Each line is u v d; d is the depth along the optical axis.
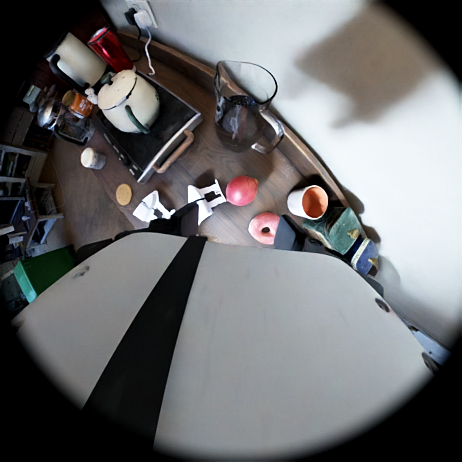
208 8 0.089
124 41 0.208
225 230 0.343
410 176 0.115
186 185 0.324
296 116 0.234
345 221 0.233
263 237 0.329
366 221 0.294
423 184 0.099
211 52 0.195
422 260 0.154
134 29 0.171
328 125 0.193
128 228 1.151
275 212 0.349
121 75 0.130
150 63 0.257
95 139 0.279
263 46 0.131
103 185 0.299
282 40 0.106
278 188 0.343
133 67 0.246
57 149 0.914
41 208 0.813
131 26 0.157
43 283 0.495
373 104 0.100
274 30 0.096
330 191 0.292
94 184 1.062
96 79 0.211
